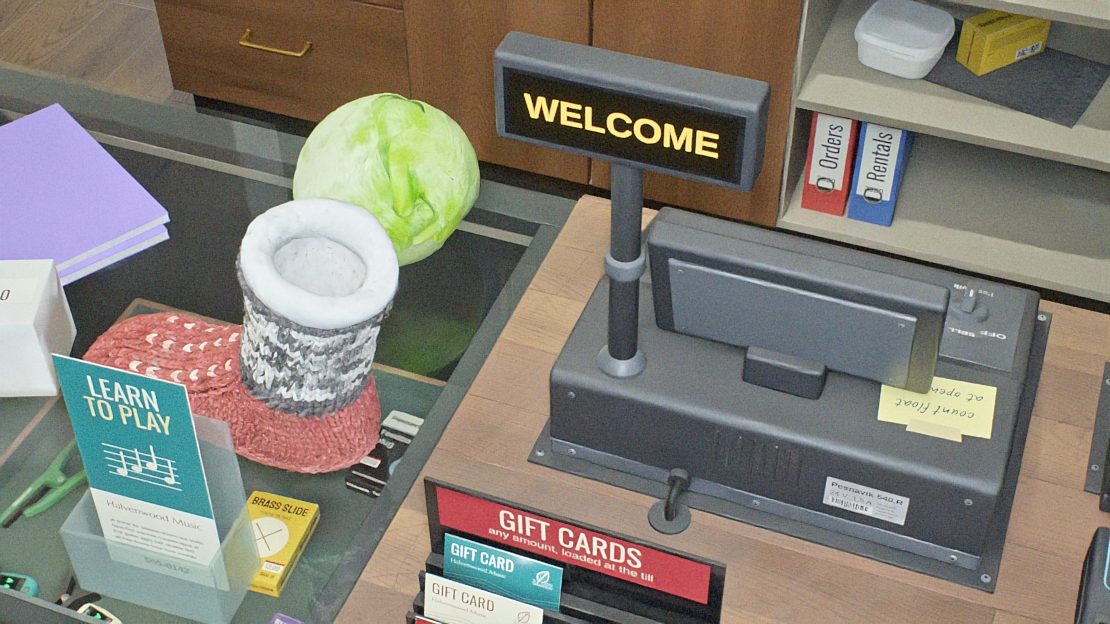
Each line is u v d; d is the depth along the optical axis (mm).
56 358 1001
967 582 1113
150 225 1407
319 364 1096
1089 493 1178
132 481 1064
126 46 3354
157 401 997
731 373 1144
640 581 997
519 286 1371
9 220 1406
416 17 2686
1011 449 1108
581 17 2556
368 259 1093
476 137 2822
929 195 2755
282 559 1420
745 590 1115
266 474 1522
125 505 1086
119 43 3363
